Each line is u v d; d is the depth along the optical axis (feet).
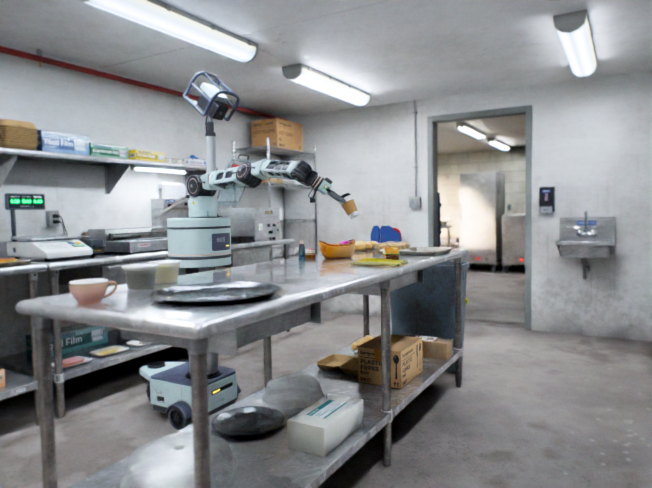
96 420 9.573
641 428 8.785
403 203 17.775
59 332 9.656
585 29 10.038
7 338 11.177
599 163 14.769
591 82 14.746
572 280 15.300
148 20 8.877
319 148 19.286
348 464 7.732
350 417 6.812
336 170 18.987
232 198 17.525
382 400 7.616
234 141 17.433
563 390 10.672
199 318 4.175
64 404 9.785
